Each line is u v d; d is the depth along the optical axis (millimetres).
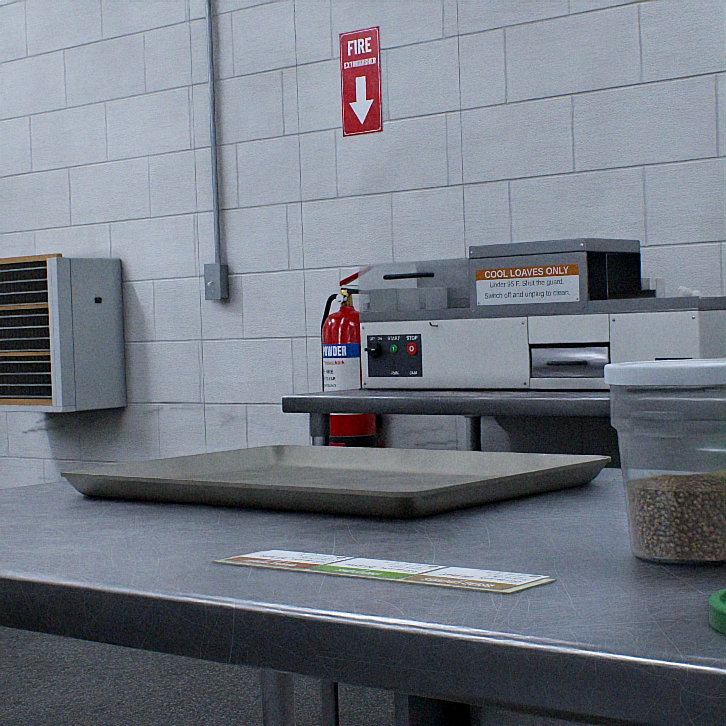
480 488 1300
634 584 910
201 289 4800
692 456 2896
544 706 766
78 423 5220
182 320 4863
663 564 979
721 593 805
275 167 4571
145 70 4924
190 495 1397
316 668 865
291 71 4512
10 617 1048
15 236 5400
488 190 4072
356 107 4353
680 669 715
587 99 3862
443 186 4168
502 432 4076
